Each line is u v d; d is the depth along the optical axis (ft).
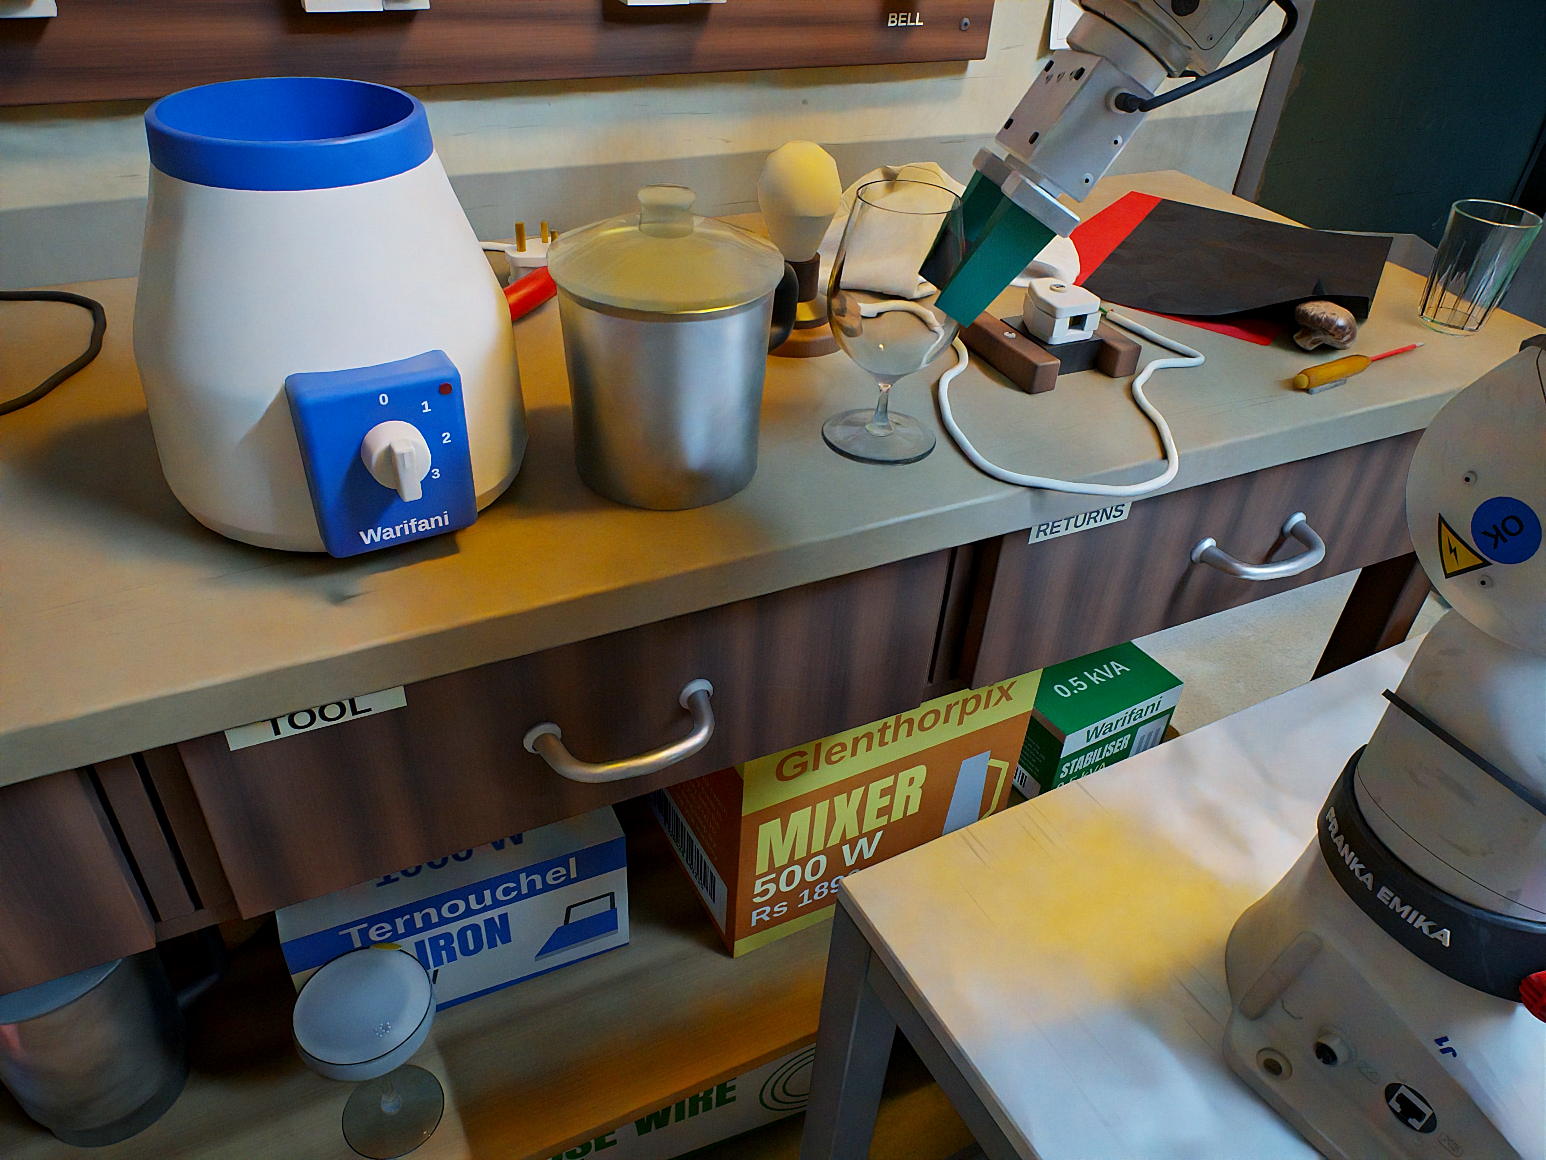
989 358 2.507
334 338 1.587
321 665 1.612
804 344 2.468
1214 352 2.650
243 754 1.717
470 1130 2.876
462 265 1.720
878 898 2.036
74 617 1.635
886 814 3.291
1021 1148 1.711
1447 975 1.558
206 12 2.351
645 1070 3.034
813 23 2.954
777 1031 3.151
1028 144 1.827
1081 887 2.084
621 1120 2.948
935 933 1.982
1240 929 1.983
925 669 2.376
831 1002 2.251
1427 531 1.187
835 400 2.333
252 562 1.767
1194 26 1.710
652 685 2.033
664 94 2.949
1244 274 3.071
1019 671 2.540
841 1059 2.282
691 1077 3.027
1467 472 1.112
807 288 2.490
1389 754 1.585
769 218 2.392
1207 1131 1.722
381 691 1.765
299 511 1.697
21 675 1.532
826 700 2.285
